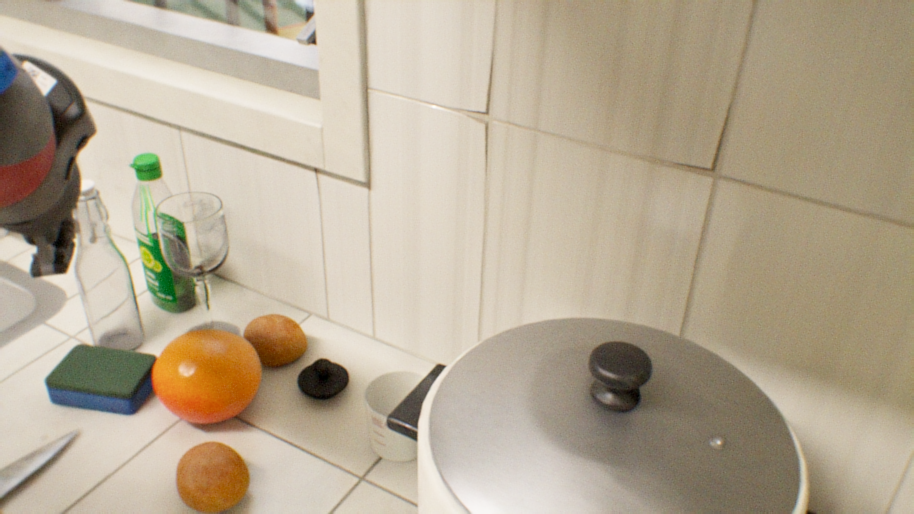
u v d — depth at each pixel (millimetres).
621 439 528
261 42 939
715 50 609
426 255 852
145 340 941
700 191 666
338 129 819
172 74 946
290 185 907
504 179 758
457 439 551
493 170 760
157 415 841
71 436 805
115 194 1086
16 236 1119
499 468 524
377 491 765
